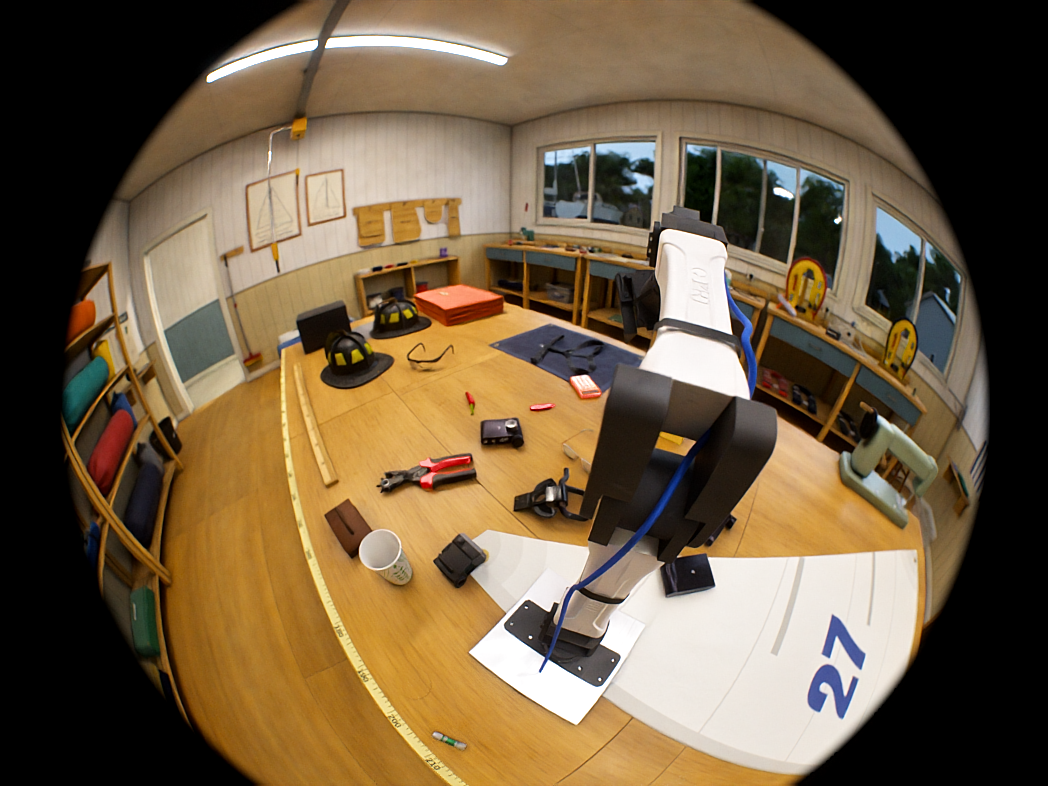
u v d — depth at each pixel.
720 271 0.173
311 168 1.732
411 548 0.517
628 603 0.427
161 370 1.272
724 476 0.120
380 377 1.076
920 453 0.257
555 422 0.863
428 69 1.147
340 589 0.414
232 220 1.382
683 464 0.150
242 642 0.493
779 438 0.785
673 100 1.445
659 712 0.240
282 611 0.714
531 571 0.491
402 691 0.277
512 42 0.869
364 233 2.569
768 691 0.193
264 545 0.948
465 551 0.476
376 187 2.396
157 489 0.712
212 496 1.073
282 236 1.933
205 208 1.021
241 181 1.204
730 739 0.140
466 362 1.174
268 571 0.844
